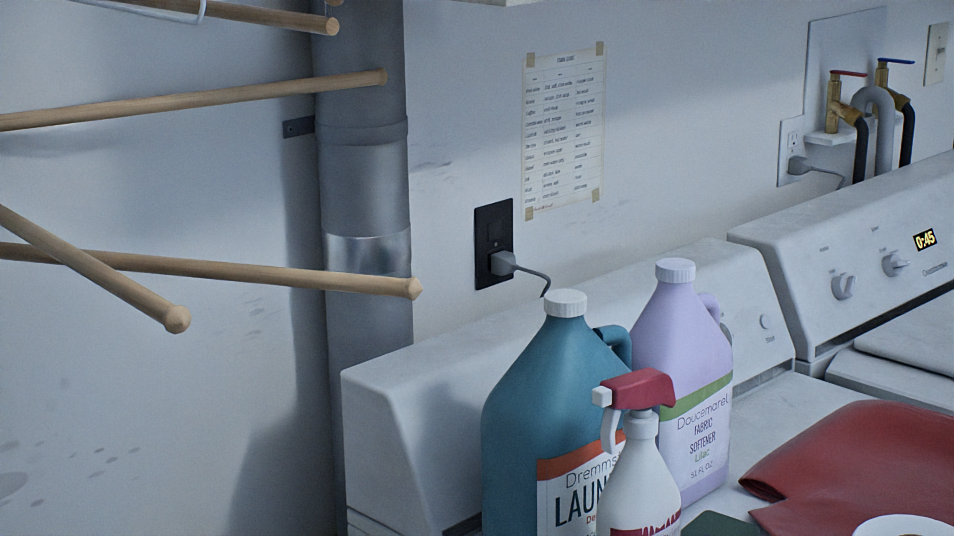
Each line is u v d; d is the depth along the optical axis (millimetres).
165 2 969
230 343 1488
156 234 1392
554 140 1799
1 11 1229
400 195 1481
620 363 1355
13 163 1267
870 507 1447
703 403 1465
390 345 1518
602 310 1628
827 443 1558
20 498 1347
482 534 1386
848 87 2292
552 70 1767
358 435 1452
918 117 2499
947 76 2543
